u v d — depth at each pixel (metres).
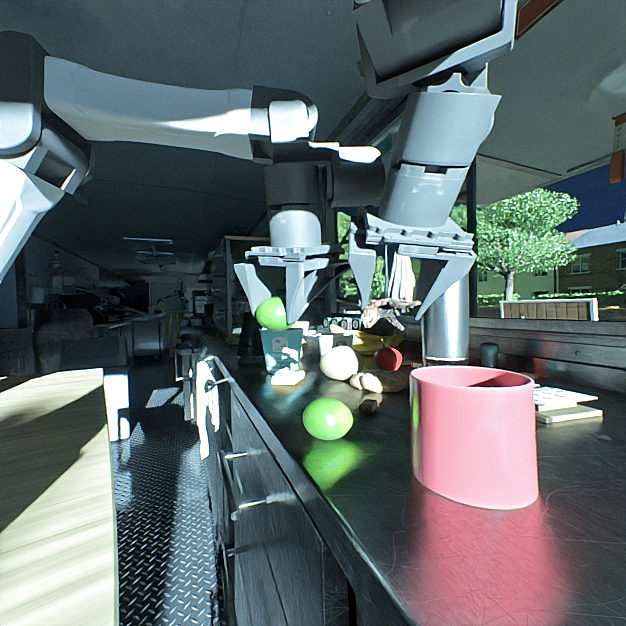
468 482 0.210
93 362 2.055
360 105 1.131
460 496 0.212
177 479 1.629
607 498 0.222
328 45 0.939
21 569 0.146
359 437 0.321
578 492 0.227
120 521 1.329
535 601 0.149
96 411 0.354
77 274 3.752
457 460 0.213
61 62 0.308
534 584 0.156
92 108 0.316
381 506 0.210
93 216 2.635
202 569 1.084
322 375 0.620
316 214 0.353
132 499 1.471
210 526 1.280
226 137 0.332
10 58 0.294
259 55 0.984
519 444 0.208
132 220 2.783
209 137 0.337
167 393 3.297
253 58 0.996
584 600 0.150
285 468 0.301
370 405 0.391
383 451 0.289
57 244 3.497
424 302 0.290
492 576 0.160
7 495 0.201
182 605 0.970
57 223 2.780
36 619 0.124
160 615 0.946
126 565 1.115
